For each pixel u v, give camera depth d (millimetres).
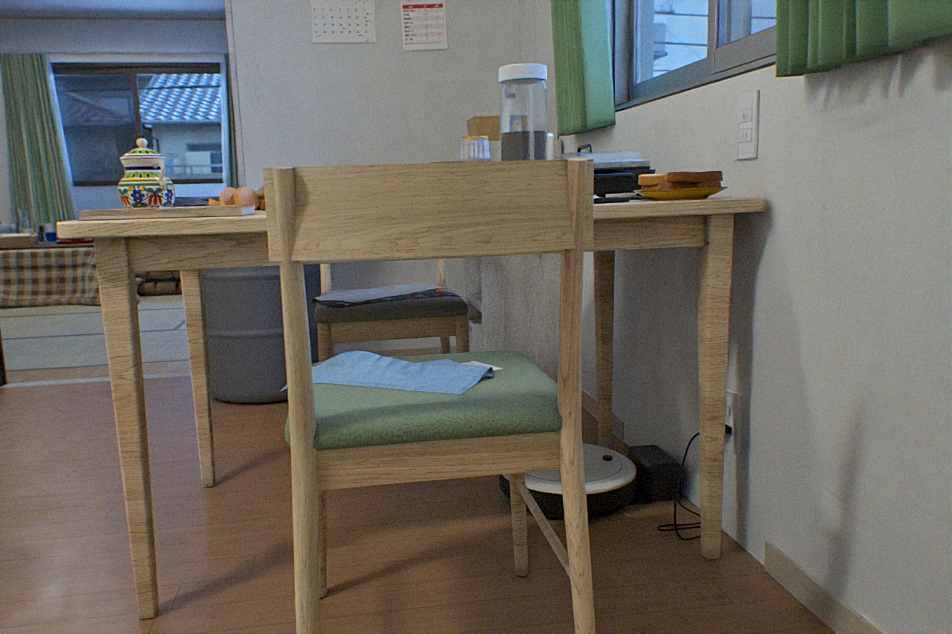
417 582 1473
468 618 1346
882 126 1112
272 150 3142
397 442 1016
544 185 949
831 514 1279
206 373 1943
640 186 1733
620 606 1370
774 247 1400
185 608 1413
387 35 3142
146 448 1357
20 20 7261
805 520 1353
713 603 1373
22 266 5531
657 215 1358
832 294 1243
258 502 1880
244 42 3068
